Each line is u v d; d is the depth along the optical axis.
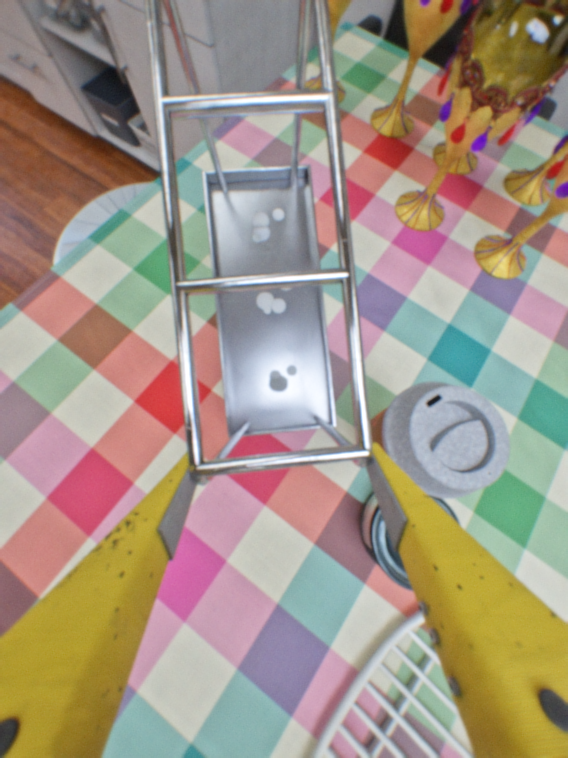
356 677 0.212
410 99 0.411
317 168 0.364
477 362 0.298
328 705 0.213
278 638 0.223
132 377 0.276
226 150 0.365
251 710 0.210
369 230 0.340
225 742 0.204
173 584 0.230
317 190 0.353
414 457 0.148
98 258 0.311
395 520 0.077
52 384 0.270
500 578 0.057
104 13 0.795
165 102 0.088
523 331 0.311
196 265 0.314
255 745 0.204
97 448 0.256
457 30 0.685
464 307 0.316
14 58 1.190
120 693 0.053
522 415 0.284
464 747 0.204
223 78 0.779
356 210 0.347
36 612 0.052
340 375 0.287
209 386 0.277
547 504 0.261
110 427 0.262
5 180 1.410
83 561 0.062
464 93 0.218
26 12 0.988
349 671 0.219
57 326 0.287
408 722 0.212
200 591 0.229
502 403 0.287
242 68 0.811
